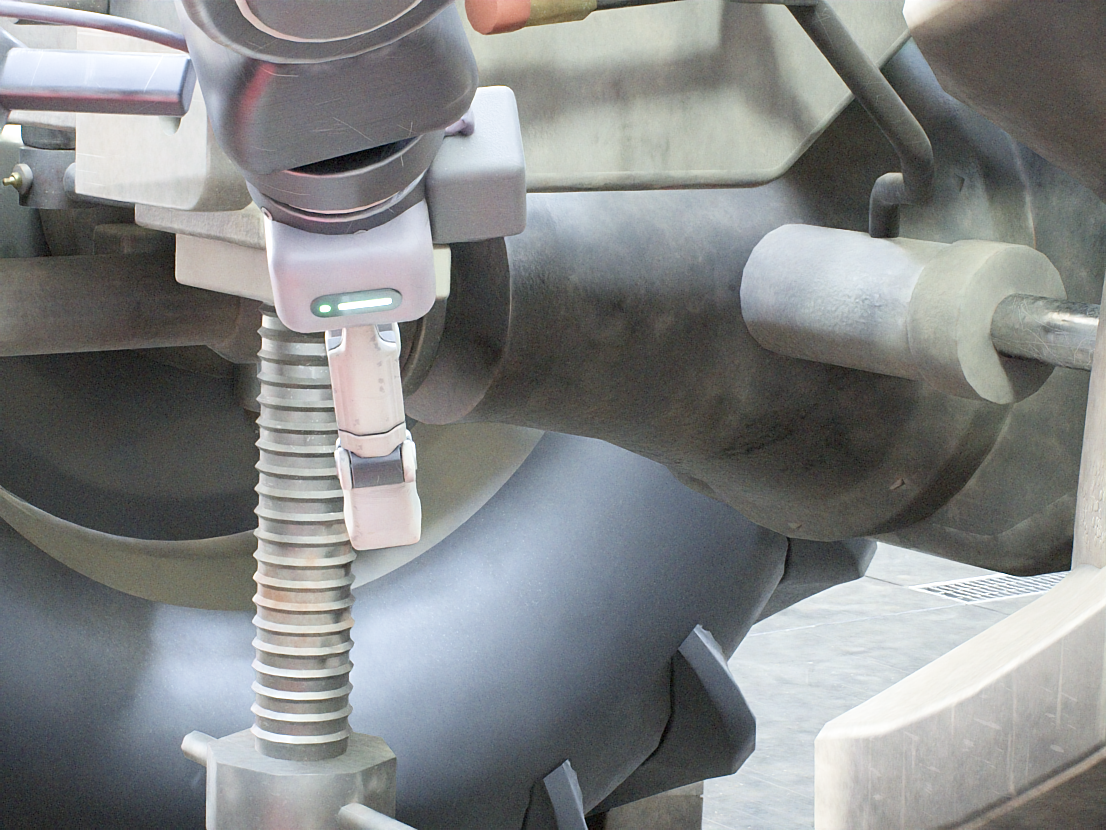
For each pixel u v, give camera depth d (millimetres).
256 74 531
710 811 3654
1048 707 796
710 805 3681
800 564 3132
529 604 2896
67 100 588
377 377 630
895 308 1670
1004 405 1855
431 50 538
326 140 551
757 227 1792
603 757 2976
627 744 2999
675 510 2971
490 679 2858
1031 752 804
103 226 2614
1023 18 859
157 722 2641
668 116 1487
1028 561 1874
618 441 1870
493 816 2883
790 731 4055
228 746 1433
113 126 1306
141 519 2857
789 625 4719
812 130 1547
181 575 2827
